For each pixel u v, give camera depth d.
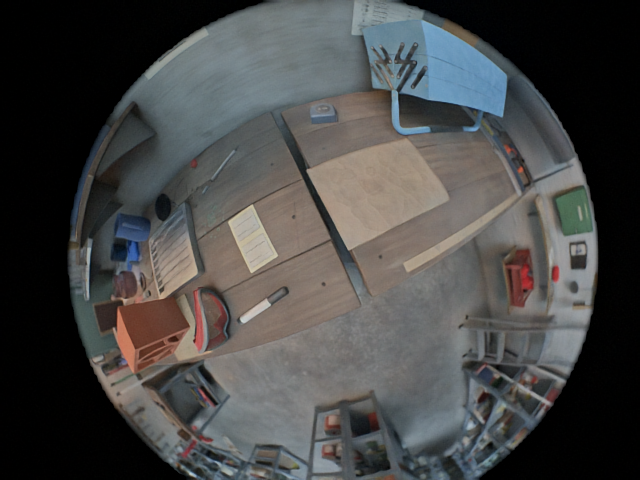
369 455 0.616
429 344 1.168
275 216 0.316
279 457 0.893
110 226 0.177
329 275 0.312
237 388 1.143
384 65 0.175
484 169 0.345
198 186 0.319
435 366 1.158
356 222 0.325
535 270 0.533
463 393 1.134
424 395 1.144
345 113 0.348
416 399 1.142
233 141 0.324
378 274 0.332
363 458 0.614
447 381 1.148
